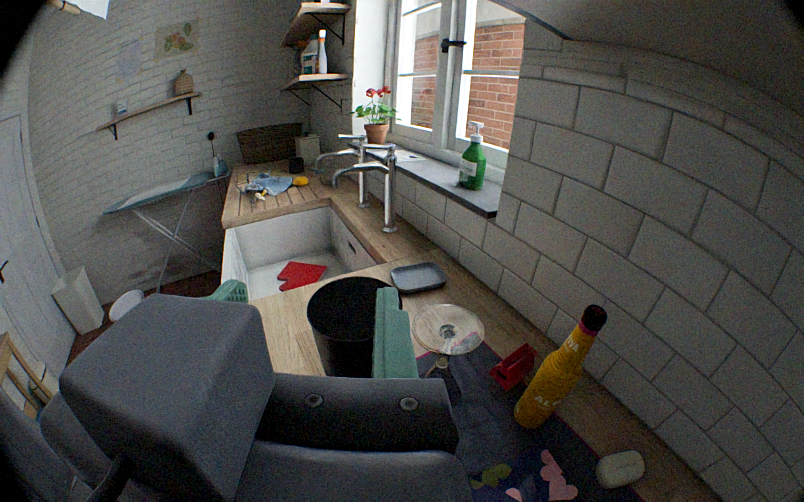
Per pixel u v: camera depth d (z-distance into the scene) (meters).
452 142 0.882
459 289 0.639
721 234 0.202
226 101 1.500
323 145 1.655
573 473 0.284
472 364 0.463
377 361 0.087
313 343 0.479
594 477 0.271
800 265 0.089
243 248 0.990
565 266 0.448
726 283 0.202
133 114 1.005
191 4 0.889
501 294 0.614
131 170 1.271
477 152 0.621
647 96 0.238
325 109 1.460
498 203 0.601
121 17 0.546
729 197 0.181
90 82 0.665
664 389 0.297
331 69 1.253
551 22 0.248
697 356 0.246
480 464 0.312
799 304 0.090
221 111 1.518
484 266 0.643
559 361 0.287
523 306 0.561
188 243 1.840
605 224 0.362
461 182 0.682
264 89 1.613
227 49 1.281
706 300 0.233
